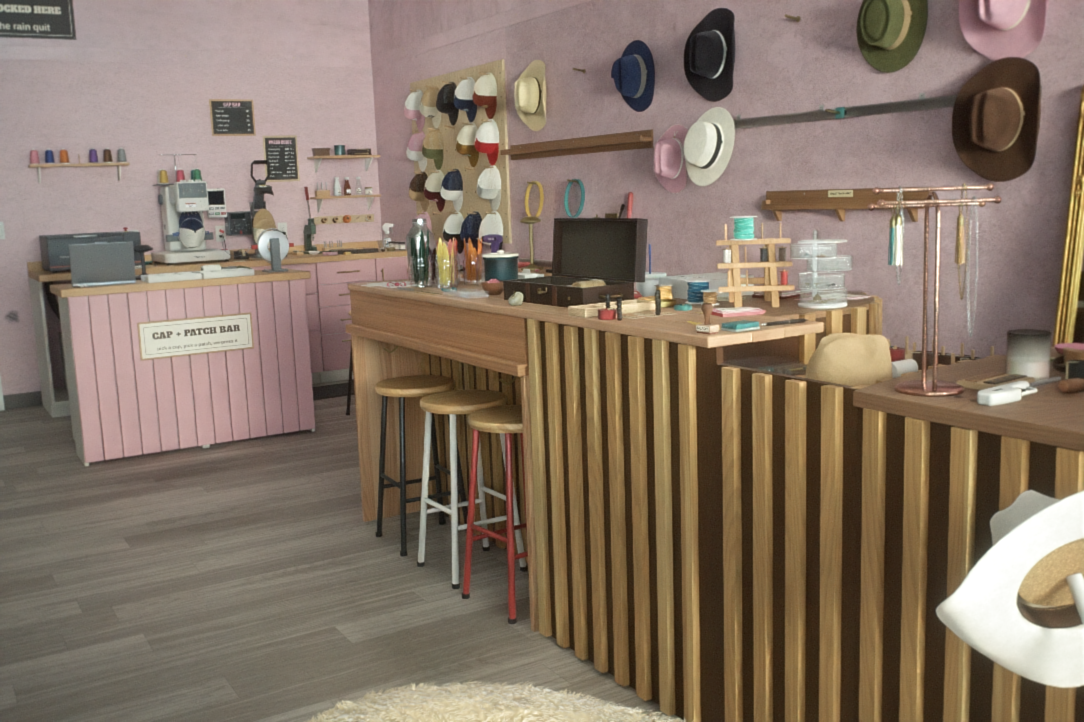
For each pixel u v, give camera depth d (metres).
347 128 8.111
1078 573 1.388
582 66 5.724
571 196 5.959
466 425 4.104
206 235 7.337
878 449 1.956
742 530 2.344
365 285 4.059
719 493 2.399
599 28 5.549
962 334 3.845
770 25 4.493
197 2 7.432
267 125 7.790
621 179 5.533
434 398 3.659
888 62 3.968
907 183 3.977
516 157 6.407
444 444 4.298
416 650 3.088
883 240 4.106
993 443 1.767
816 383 2.101
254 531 4.263
